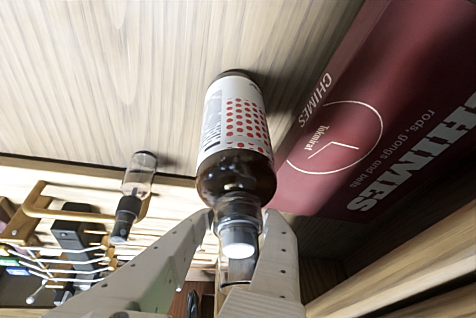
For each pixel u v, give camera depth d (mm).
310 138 166
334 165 187
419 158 185
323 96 146
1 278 1052
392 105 149
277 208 229
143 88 206
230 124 142
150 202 293
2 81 197
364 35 120
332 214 240
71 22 168
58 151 254
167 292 83
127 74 196
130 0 160
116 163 270
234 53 187
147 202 268
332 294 102
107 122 230
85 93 207
